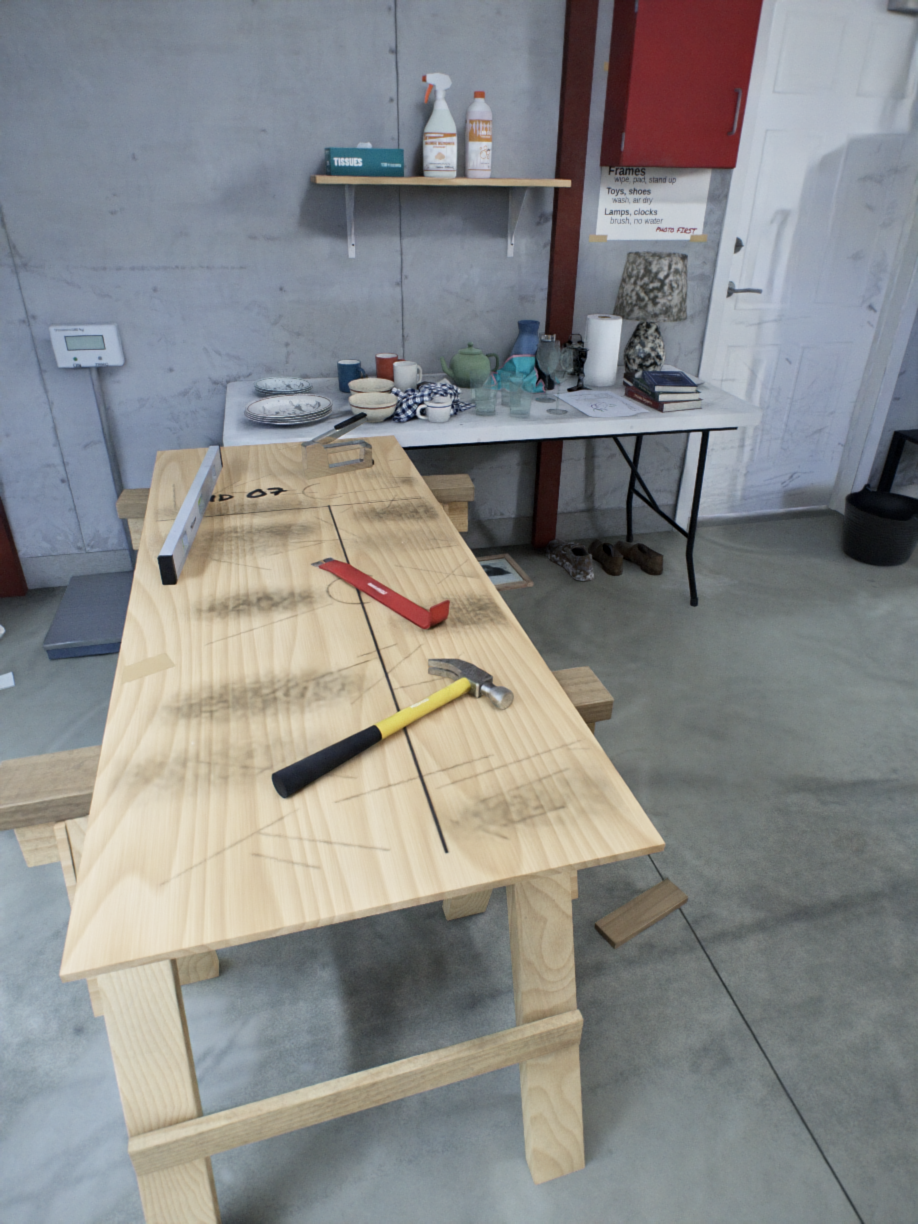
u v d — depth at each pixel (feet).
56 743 7.070
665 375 8.470
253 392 8.553
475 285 9.111
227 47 7.492
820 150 9.632
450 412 7.830
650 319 8.727
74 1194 3.994
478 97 7.865
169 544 4.470
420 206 8.565
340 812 2.894
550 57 8.174
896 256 10.536
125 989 3.251
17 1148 4.175
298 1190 4.026
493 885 2.641
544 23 8.014
